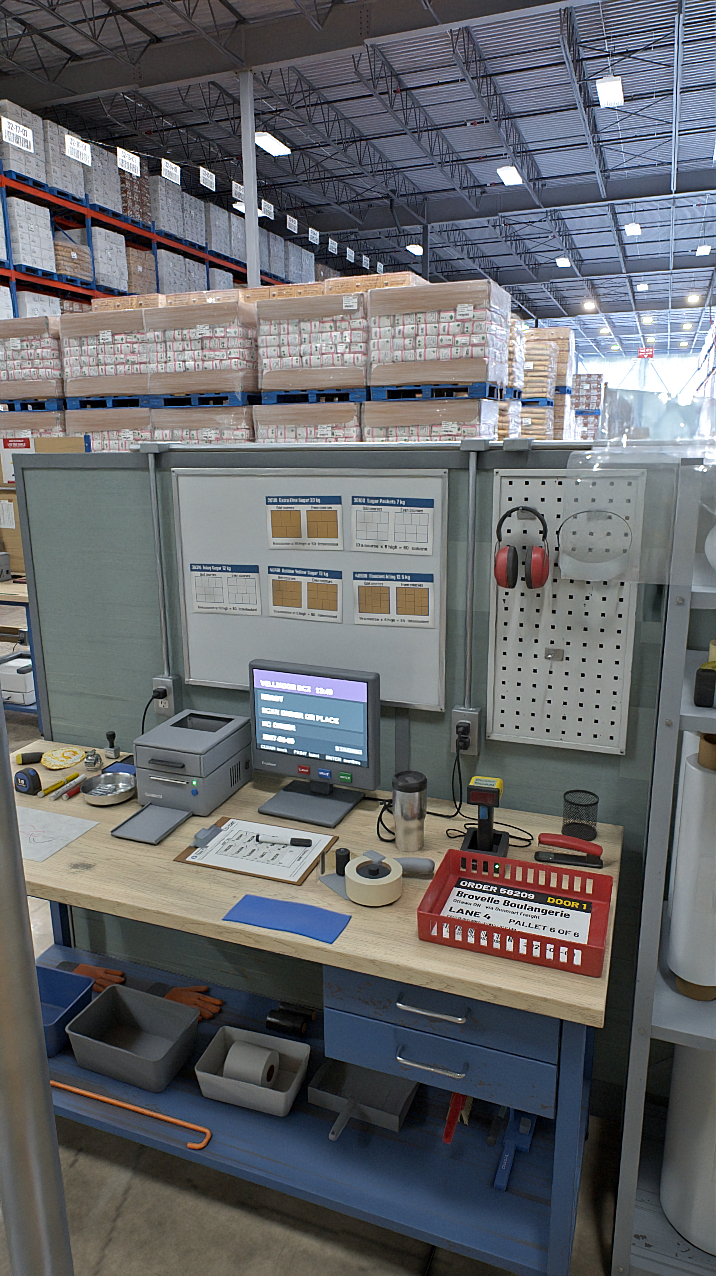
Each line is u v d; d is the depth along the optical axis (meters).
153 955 2.703
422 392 9.072
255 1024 2.328
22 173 15.666
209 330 8.866
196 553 2.260
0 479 5.625
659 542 1.838
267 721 2.116
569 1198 1.519
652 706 1.929
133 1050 2.231
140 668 2.443
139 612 2.396
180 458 2.220
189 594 2.300
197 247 21.481
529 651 1.988
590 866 1.801
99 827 2.020
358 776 2.038
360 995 1.576
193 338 8.962
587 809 1.896
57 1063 2.193
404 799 1.842
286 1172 1.859
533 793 2.088
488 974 1.453
